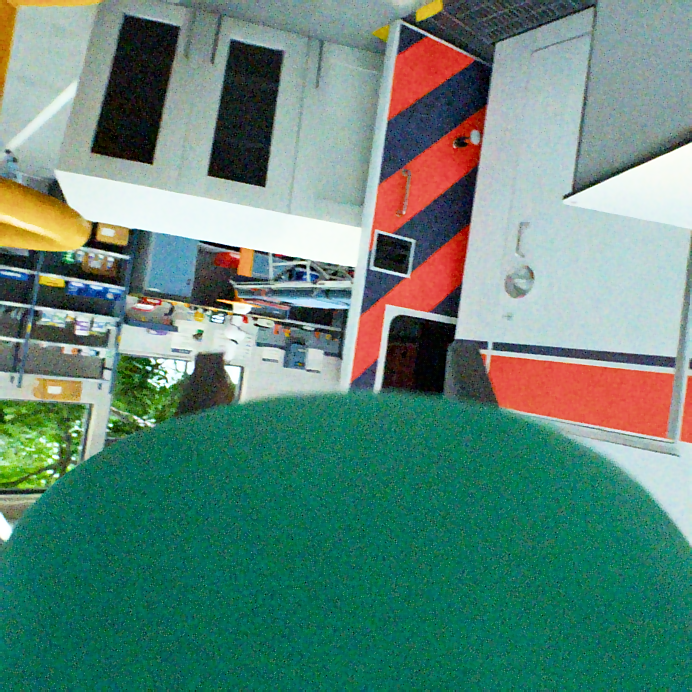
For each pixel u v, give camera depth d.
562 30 2.029
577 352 1.831
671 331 1.632
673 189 0.962
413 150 2.203
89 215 2.304
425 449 0.051
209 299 7.718
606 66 1.054
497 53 2.236
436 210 2.267
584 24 1.966
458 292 2.337
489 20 2.114
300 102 2.294
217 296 7.783
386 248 2.139
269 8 2.225
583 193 1.043
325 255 2.466
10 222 1.141
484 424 0.056
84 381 6.471
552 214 1.963
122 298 7.087
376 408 0.056
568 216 1.918
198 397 0.080
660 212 1.089
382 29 2.259
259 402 0.059
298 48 2.356
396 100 2.158
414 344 8.295
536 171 2.034
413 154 2.204
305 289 4.774
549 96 2.034
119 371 16.205
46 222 1.196
